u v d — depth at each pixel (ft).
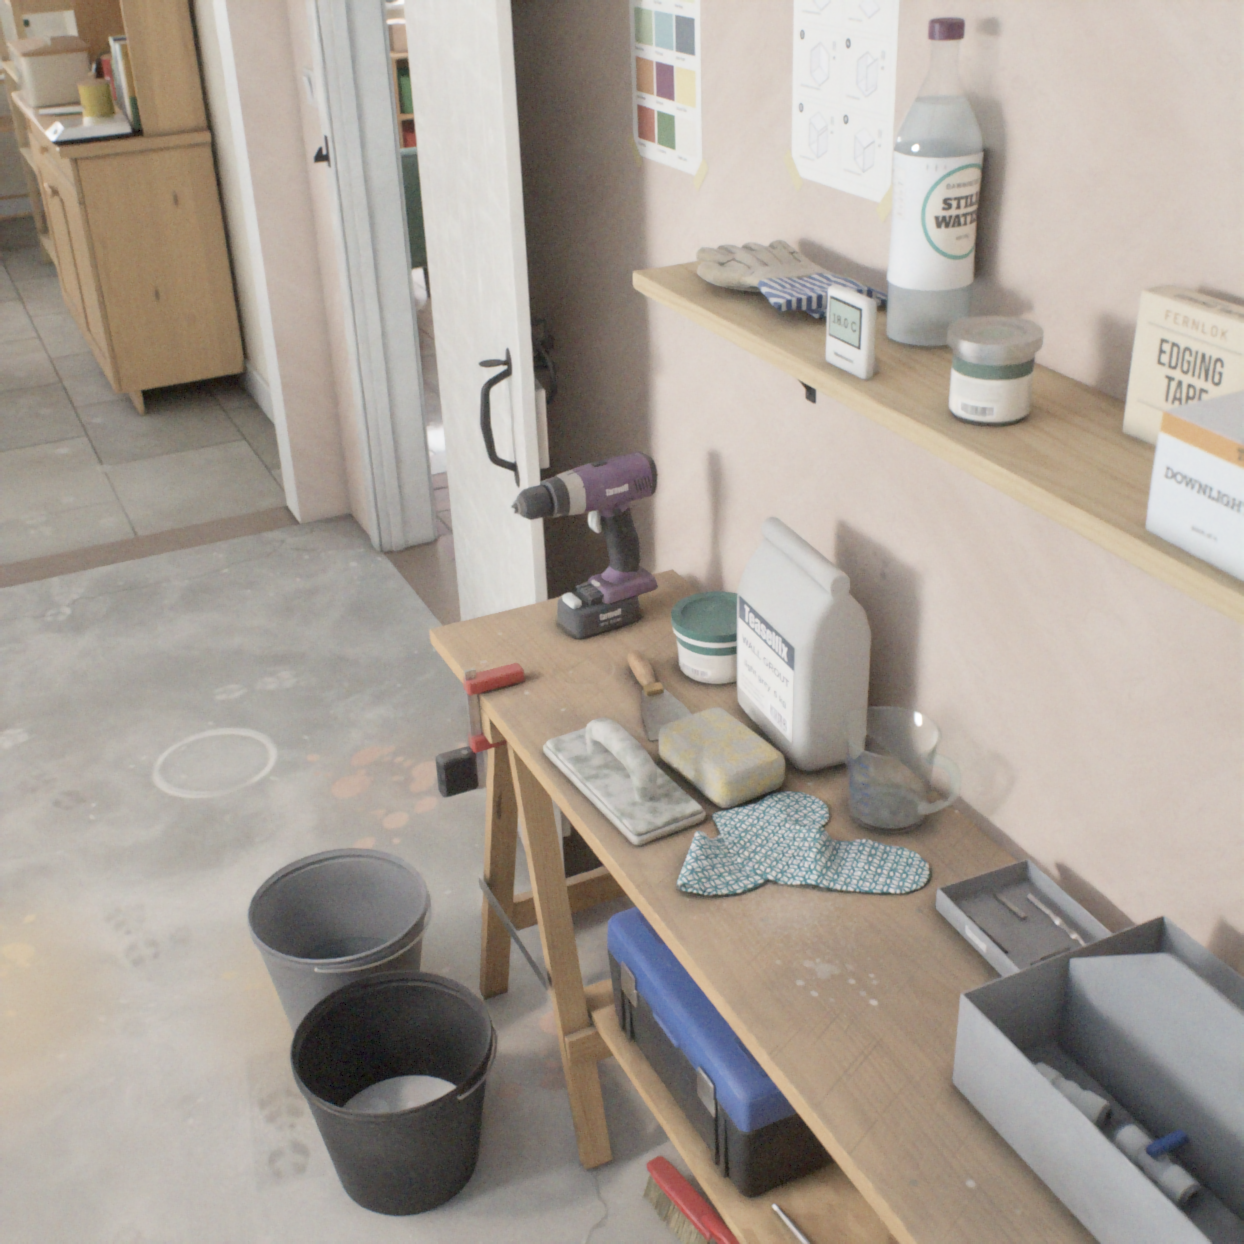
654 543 8.287
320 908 8.678
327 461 14.320
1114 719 5.150
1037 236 4.935
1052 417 4.642
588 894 8.446
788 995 5.125
